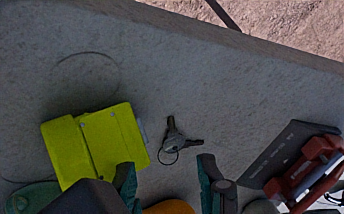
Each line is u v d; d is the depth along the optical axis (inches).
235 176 19.63
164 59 12.12
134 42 11.20
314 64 16.19
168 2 46.18
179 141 15.12
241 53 13.32
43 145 12.74
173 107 13.93
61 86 11.31
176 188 18.16
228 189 8.69
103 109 11.54
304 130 18.38
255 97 15.45
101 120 11.33
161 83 12.83
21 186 13.77
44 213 4.73
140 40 11.24
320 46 63.70
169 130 14.53
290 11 55.18
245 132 17.03
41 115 11.79
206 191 9.14
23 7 9.21
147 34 11.18
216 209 8.04
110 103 12.57
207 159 10.34
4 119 11.35
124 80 12.10
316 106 17.82
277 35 57.77
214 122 15.58
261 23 54.70
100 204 4.64
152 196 17.83
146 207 18.34
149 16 11.56
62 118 11.23
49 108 11.72
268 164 19.55
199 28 12.84
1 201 13.92
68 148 10.44
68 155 10.39
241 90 14.78
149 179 16.70
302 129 18.32
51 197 13.49
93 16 10.10
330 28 61.41
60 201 4.72
